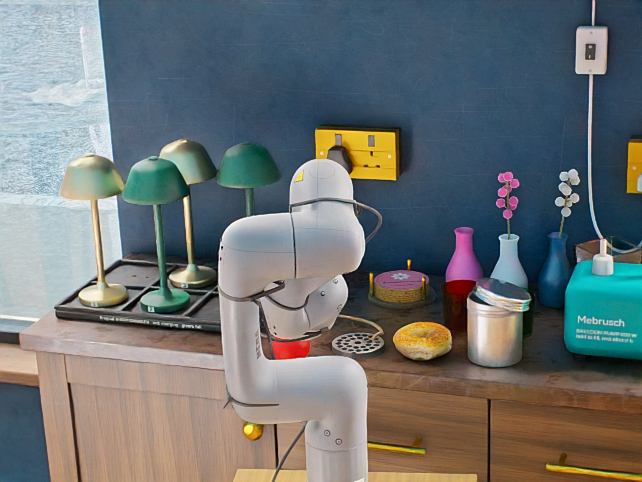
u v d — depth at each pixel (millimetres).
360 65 2260
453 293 2128
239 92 2350
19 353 2766
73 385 2185
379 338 2052
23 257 2779
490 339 1939
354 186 2337
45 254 2759
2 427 2777
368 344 2036
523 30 2151
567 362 1962
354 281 2327
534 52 2157
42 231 2742
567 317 1948
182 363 2071
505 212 2100
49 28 2582
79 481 2241
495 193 2257
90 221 2696
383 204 2331
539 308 2171
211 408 2111
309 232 1533
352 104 2288
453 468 1994
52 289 2782
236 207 2427
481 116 2221
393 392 1985
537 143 2205
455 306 2073
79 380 2168
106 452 2208
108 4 2377
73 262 2742
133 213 2503
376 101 2272
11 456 2795
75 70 2593
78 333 2148
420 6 2193
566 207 2102
